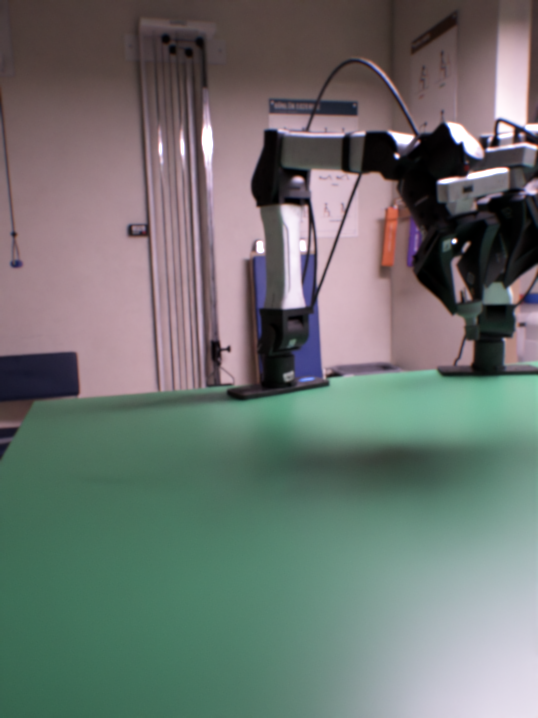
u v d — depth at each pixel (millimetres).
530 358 2361
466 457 762
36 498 671
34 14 2377
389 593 465
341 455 783
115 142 2525
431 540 547
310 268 2700
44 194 2490
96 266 2586
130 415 1014
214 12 2539
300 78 2669
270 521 596
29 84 2412
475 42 2149
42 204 2494
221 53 2565
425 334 2641
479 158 809
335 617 436
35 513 631
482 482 679
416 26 2533
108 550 546
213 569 508
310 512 614
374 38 2721
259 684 370
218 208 2672
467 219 799
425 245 838
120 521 606
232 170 2661
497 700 352
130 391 2707
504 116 2077
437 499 637
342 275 2865
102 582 493
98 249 2576
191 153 2575
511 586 469
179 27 2396
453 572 492
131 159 2551
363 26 2701
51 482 718
